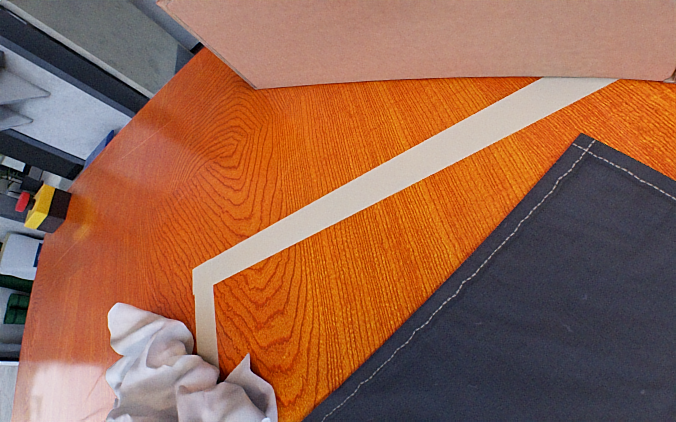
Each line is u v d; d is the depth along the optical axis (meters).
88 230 0.435
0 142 2.564
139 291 0.295
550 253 0.128
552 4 0.113
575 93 0.144
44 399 0.348
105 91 1.432
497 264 0.138
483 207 0.151
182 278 0.262
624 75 0.129
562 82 0.150
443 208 0.162
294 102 0.264
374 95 0.217
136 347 0.211
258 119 0.284
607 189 0.123
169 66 1.961
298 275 0.197
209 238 0.261
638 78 0.127
